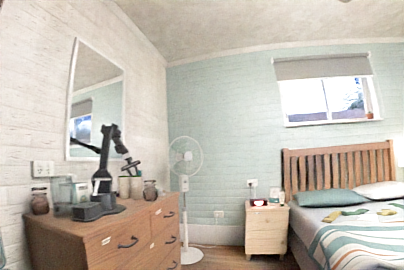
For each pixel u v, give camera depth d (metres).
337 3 1.090
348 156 1.488
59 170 0.872
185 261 1.639
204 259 1.692
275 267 1.346
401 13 0.945
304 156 1.733
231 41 1.905
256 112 1.968
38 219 0.588
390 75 1.327
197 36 1.832
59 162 0.876
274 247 1.450
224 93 2.122
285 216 1.445
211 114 2.167
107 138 0.896
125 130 1.490
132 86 1.626
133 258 0.711
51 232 0.553
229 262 1.576
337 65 1.592
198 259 1.667
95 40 1.159
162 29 1.701
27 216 0.613
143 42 1.837
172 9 1.422
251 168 1.950
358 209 0.978
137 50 1.736
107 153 0.861
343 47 1.568
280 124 1.858
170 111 2.371
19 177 0.657
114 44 1.375
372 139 1.419
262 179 1.894
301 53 1.780
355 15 1.157
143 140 1.762
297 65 1.786
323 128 1.663
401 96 1.271
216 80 2.169
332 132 1.620
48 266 0.563
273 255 1.561
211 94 2.183
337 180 1.520
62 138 0.906
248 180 1.922
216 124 2.139
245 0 1.278
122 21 1.471
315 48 1.712
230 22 1.584
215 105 2.155
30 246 0.619
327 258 0.611
